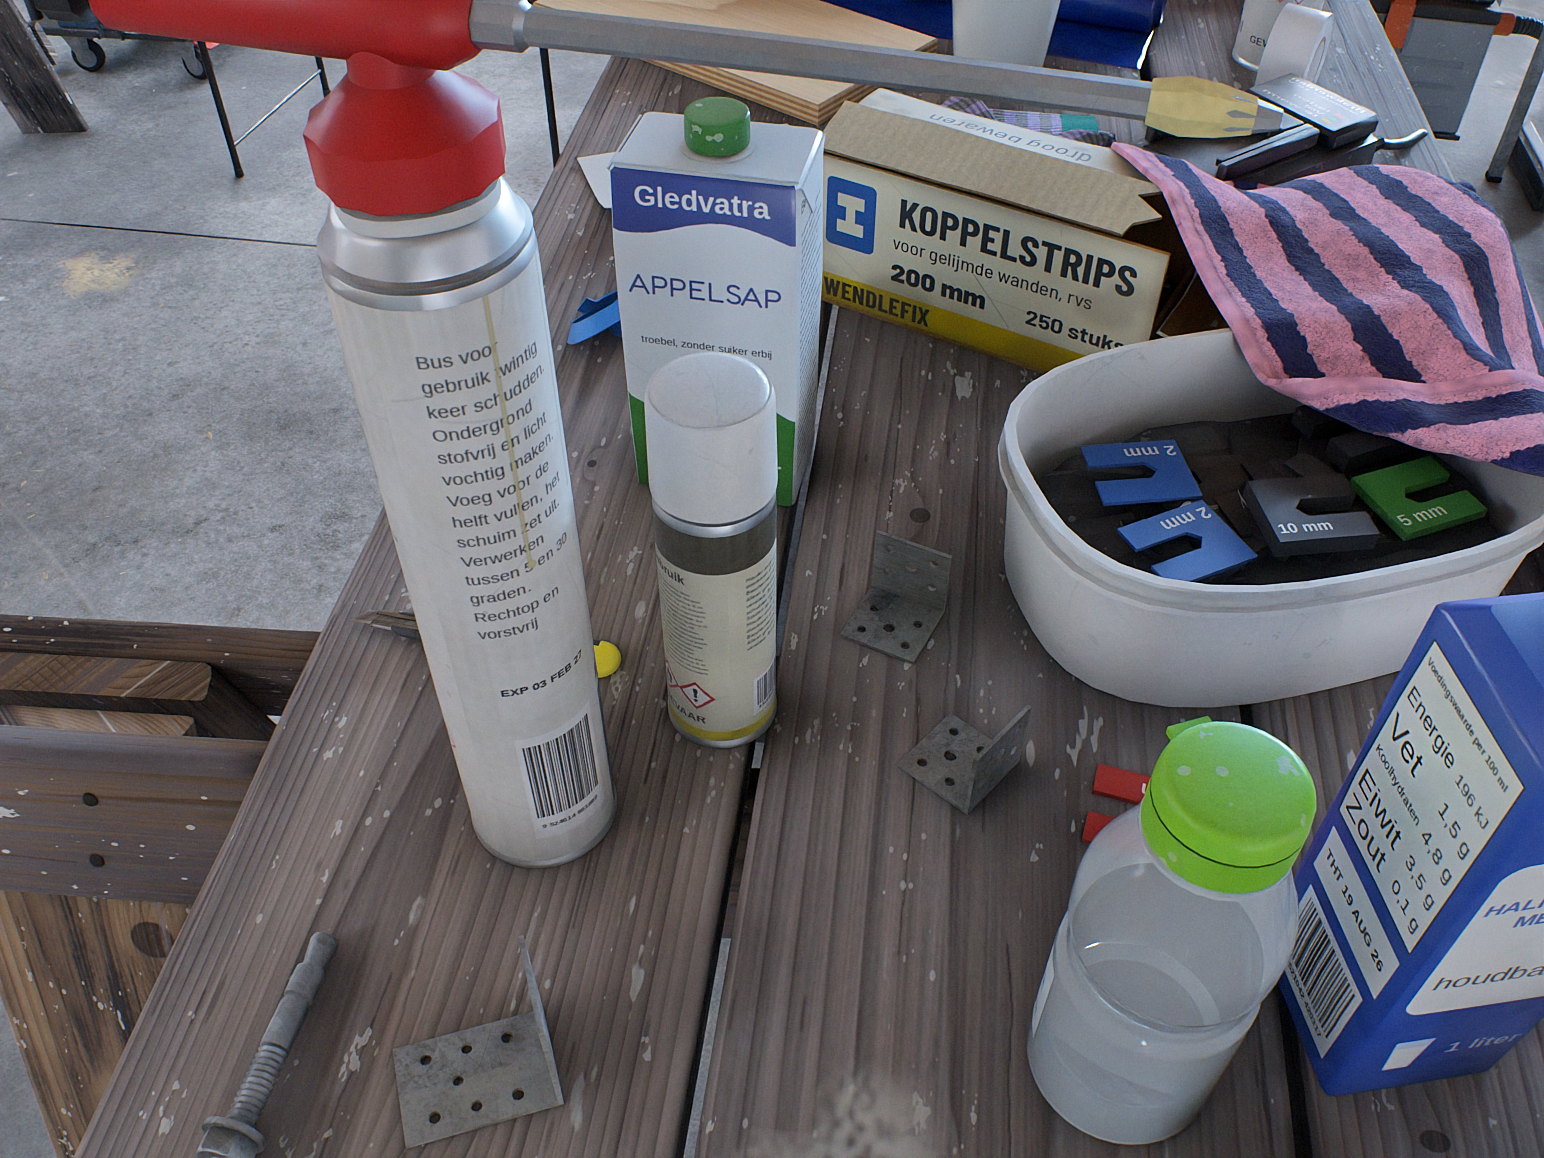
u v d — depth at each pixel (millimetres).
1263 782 379
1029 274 779
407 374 386
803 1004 529
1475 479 695
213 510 2059
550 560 458
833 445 771
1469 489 677
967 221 778
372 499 2076
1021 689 643
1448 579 587
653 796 600
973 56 1074
